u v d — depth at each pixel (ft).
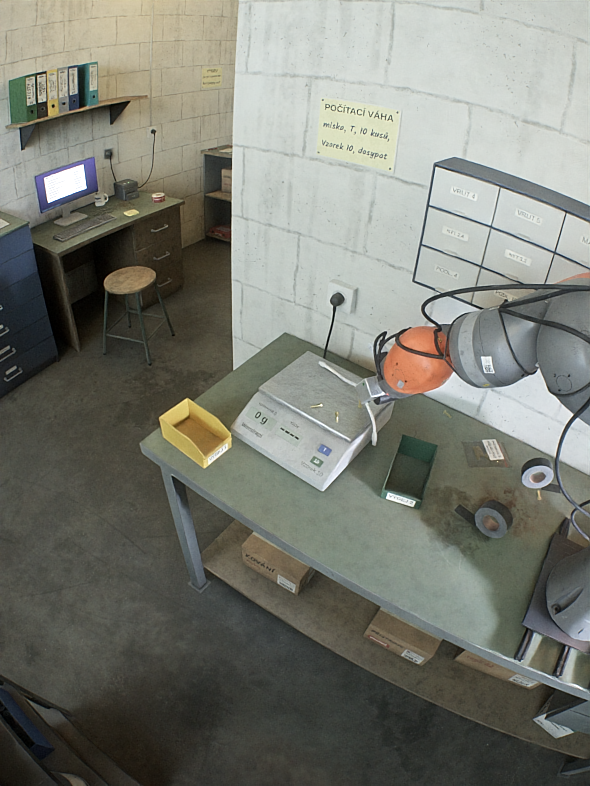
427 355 2.687
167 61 9.553
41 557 5.735
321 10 2.996
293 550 3.271
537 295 2.115
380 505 3.567
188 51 9.867
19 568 5.516
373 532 3.370
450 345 2.491
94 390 8.575
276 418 3.905
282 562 5.102
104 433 7.750
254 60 3.637
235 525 5.964
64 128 8.337
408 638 4.390
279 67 3.559
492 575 3.068
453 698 4.153
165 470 4.116
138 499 6.774
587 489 3.703
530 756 3.740
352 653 4.659
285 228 4.578
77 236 8.415
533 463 3.595
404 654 4.535
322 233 4.360
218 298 11.402
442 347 2.799
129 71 8.848
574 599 2.537
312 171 4.036
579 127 2.466
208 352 9.696
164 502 6.785
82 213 9.500
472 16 2.402
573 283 1.845
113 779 3.184
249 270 5.174
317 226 4.348
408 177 3.548
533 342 2.144
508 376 2.251
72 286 10.776
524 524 3.425
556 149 2.680
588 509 3.522
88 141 9.084
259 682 4.780
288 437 3.799
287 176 4.218
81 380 8.771
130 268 9.049
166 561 6.012
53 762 2.467
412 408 4.455
